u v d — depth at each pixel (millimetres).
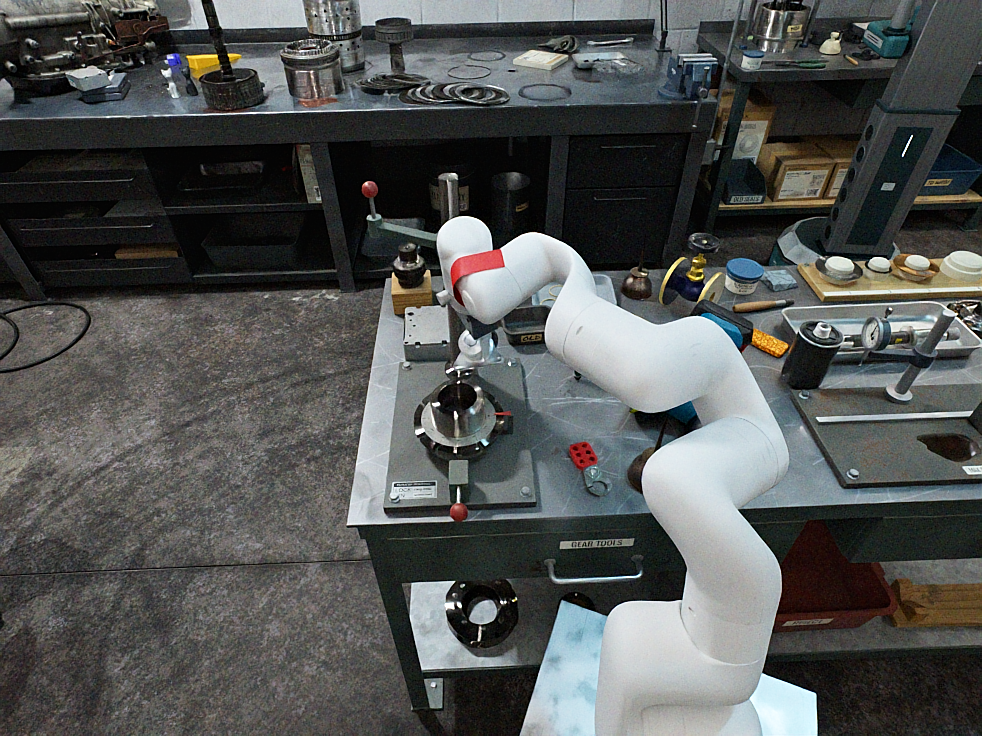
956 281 1402
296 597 1778
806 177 3142
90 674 1620
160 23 2858
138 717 1539
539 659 1415
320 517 1988
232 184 2812
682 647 566
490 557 1047
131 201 2916
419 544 1009
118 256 2869
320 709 1548
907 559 1115
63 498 2054
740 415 606
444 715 1535
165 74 2454
